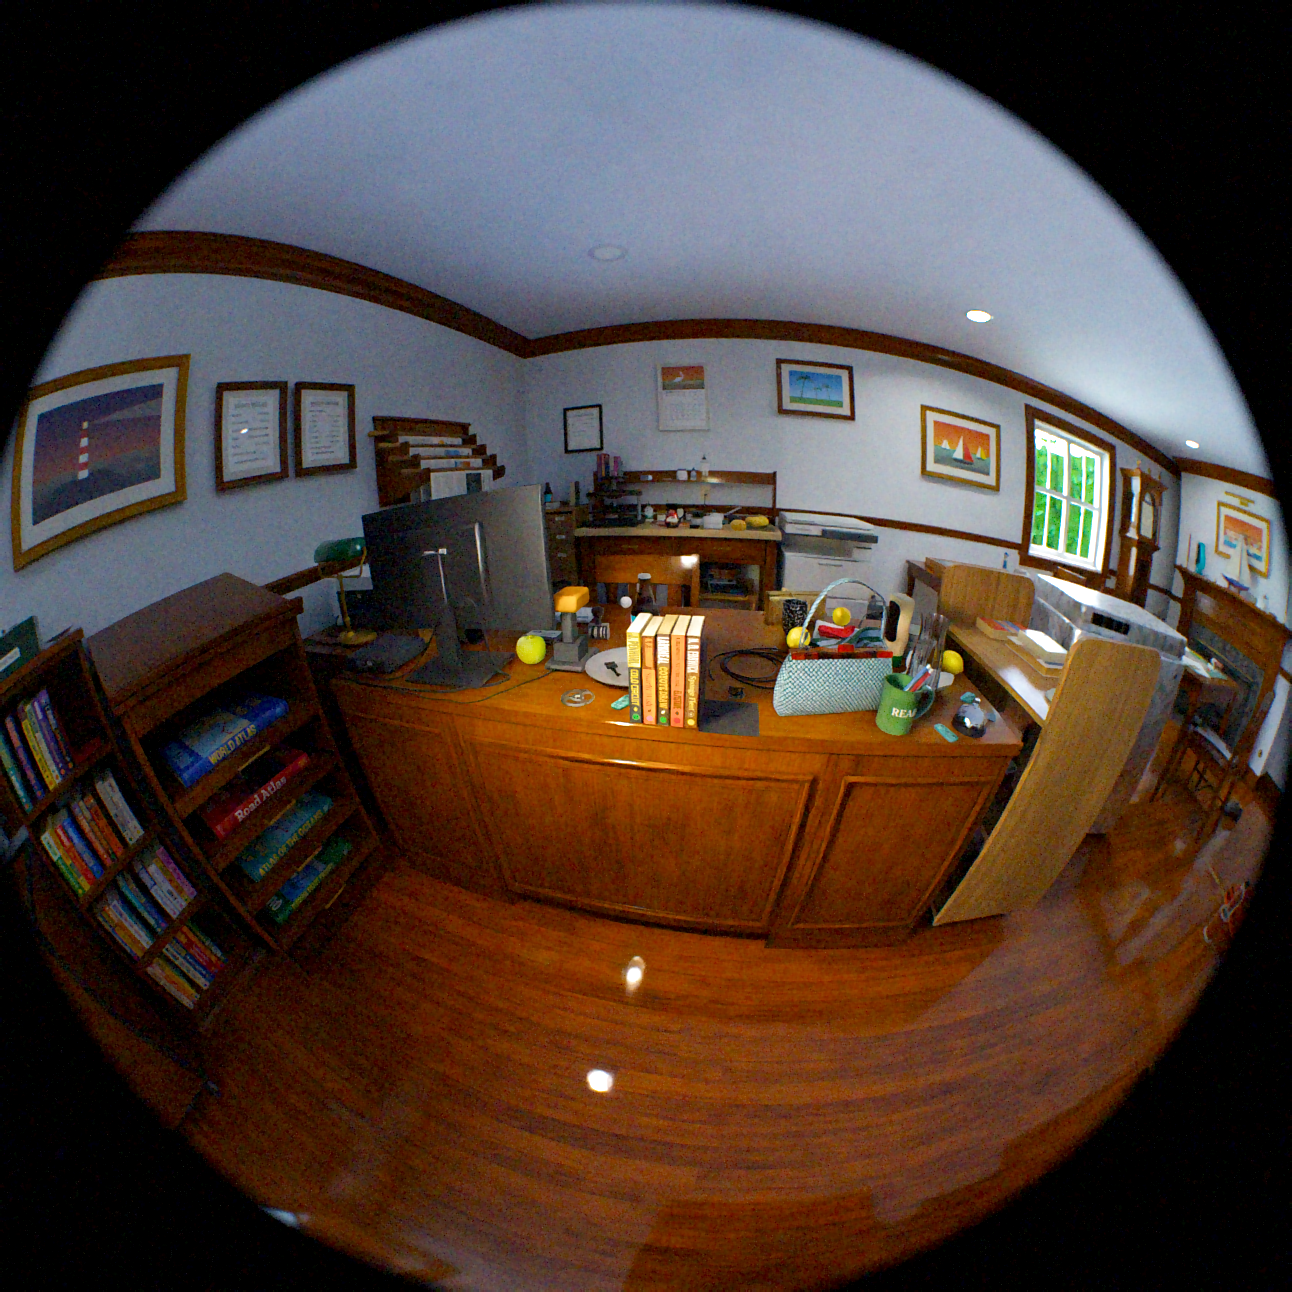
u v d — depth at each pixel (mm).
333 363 1181
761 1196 296
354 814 1144
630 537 2555
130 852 391
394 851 1340
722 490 2848
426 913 1105
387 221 750
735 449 2706
